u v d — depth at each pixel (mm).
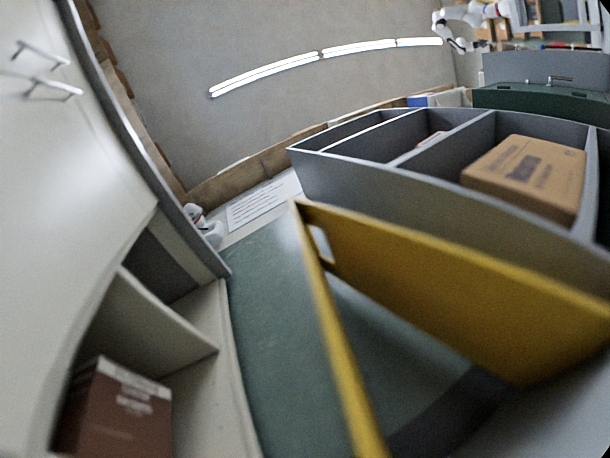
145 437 206
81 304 175
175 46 1474
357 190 616
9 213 102
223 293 749
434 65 2709
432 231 391
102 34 1032
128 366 414
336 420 333
